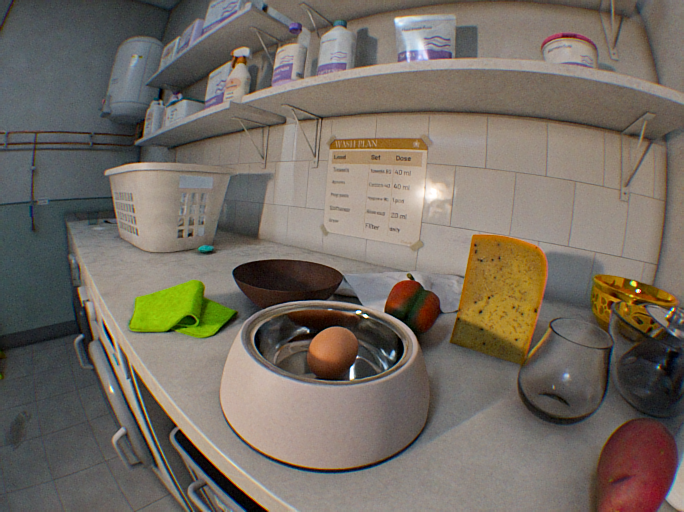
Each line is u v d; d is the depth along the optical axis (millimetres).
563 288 515
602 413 168
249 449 162
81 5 894
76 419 772
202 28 971
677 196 288
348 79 505
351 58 630
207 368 251
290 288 511
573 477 111
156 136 1058
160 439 442
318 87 561
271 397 164
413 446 177
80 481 481
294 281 519
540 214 535
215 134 1102
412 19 523
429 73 428
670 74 226
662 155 328
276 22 755
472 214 626
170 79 1159
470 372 280
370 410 162
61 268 1342
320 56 648
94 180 1494
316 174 860
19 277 1035
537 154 521
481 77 396
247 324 235
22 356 933
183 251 718
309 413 156
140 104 1316
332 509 120
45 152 1105
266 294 367
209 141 1178
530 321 279
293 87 576
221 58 1002
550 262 531
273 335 266
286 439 154
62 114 1142
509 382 253
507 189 573
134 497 553
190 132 1032
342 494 132
